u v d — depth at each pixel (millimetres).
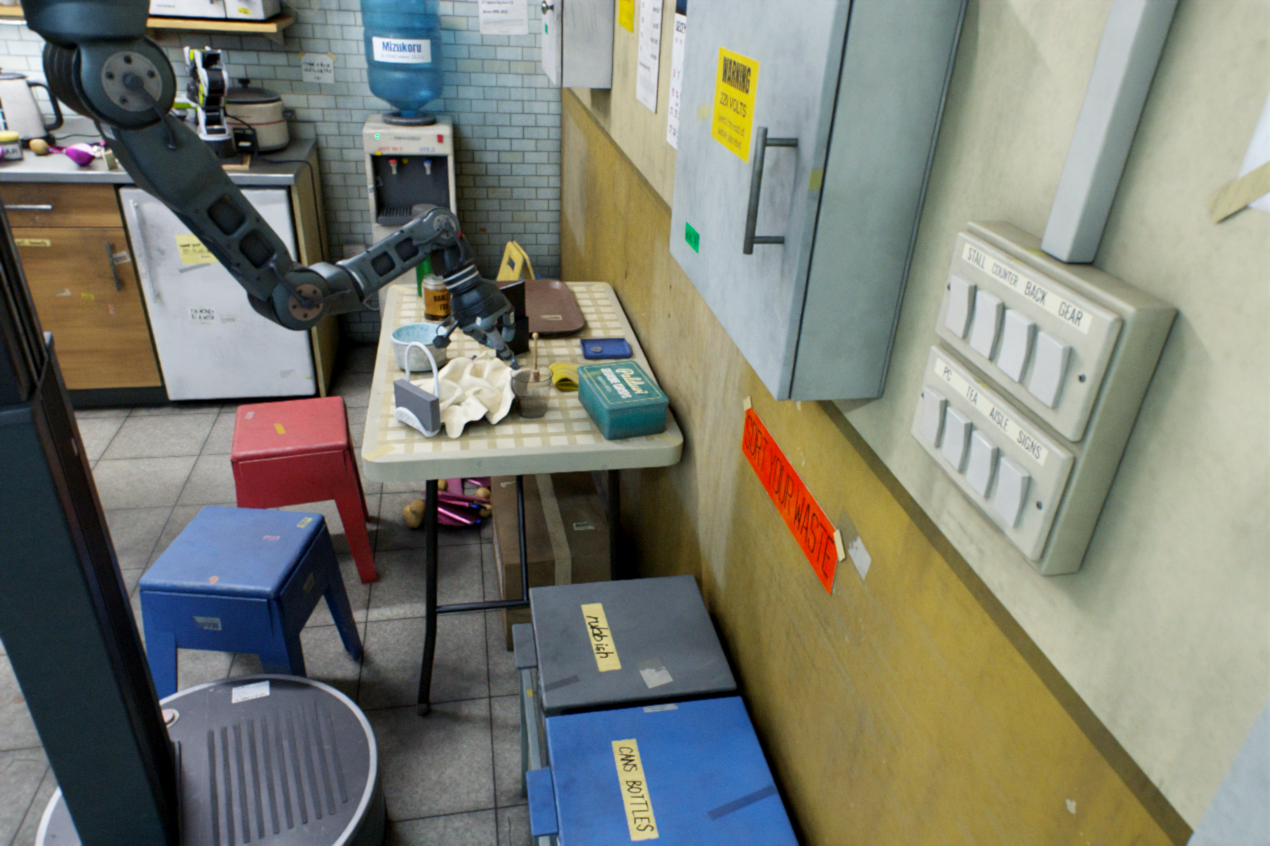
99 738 1222
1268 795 477
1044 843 668
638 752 1225
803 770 1161
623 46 2135
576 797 1156
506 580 2051
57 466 1065
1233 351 484
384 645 2154
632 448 1624
